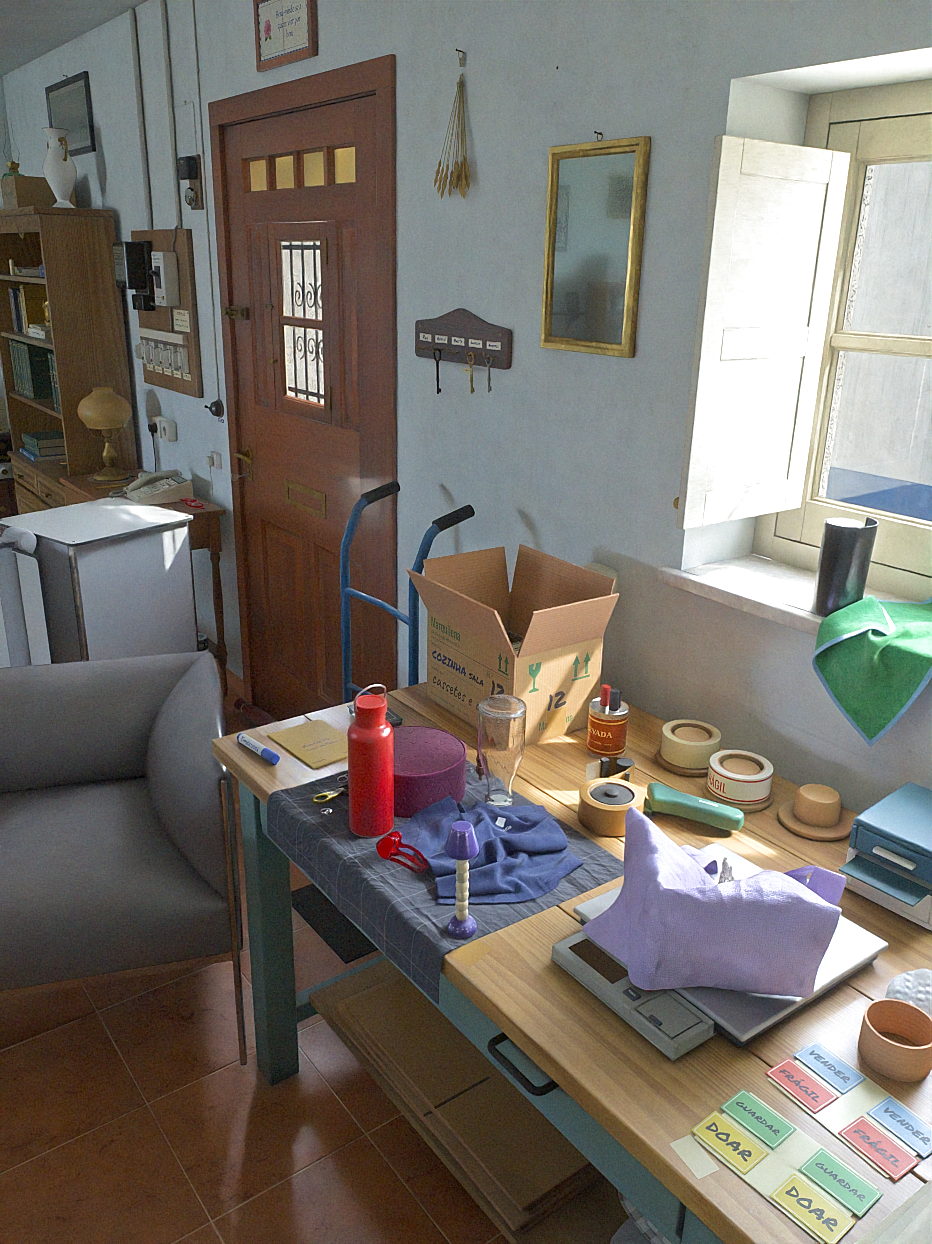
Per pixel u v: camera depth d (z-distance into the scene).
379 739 1.524
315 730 1.930
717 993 1.213
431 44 2.284
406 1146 1.980
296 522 3.314
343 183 2.728
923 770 1.633
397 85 2.416
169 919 1.993
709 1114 1.081
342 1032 2.017
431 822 1.613
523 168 2.119
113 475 4.131
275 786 1.731
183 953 2.025
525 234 2.153
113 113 3.922
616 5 1.838
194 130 3.353
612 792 1.628
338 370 2.903
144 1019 2.292
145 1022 2.283
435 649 2.042
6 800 2.301
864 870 1.415
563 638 1.856
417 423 2.626
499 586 2.138
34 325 4.519
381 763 1.539
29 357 4.618
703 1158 1.026
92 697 2.360
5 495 5.203
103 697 2.366
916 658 1.568
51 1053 2.187
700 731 1.846
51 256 3.979
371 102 2.516
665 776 1.799
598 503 2.131
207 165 3.338
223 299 3.403
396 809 1.636
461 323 2.367
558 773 1.800
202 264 3.521
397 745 1.685
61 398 4.159
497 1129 1.751
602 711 1.859
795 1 1.557
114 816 2.194
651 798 1.659
